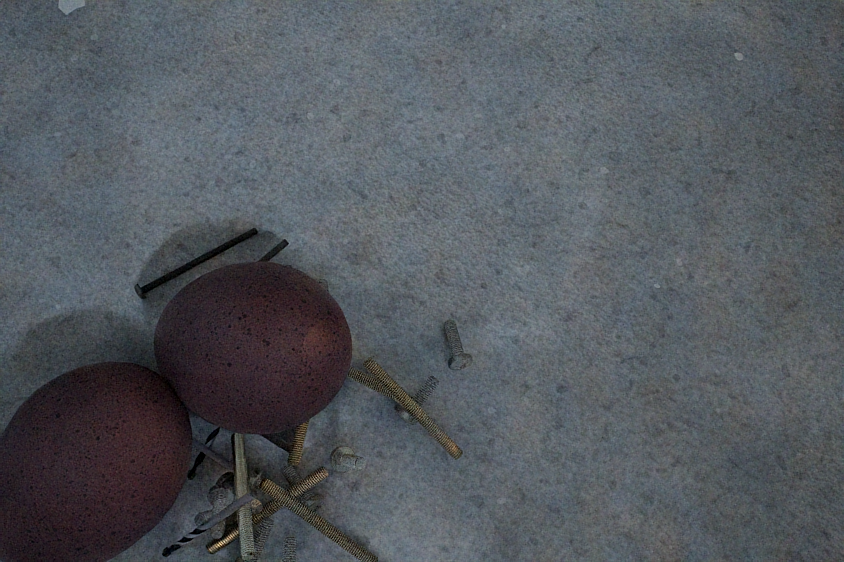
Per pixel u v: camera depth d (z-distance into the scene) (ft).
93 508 0.813
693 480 0.992
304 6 1.240
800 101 1.183
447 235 1.106
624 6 1.242
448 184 1.133
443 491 0.986
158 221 1.112
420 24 1.229
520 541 0.966
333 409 1.021
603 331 1.059
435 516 0.976
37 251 1.095
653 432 1.012
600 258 1.095
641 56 1.210
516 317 1.065
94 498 0.811
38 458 0.807
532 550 0.963
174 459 0.867
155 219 1.113
